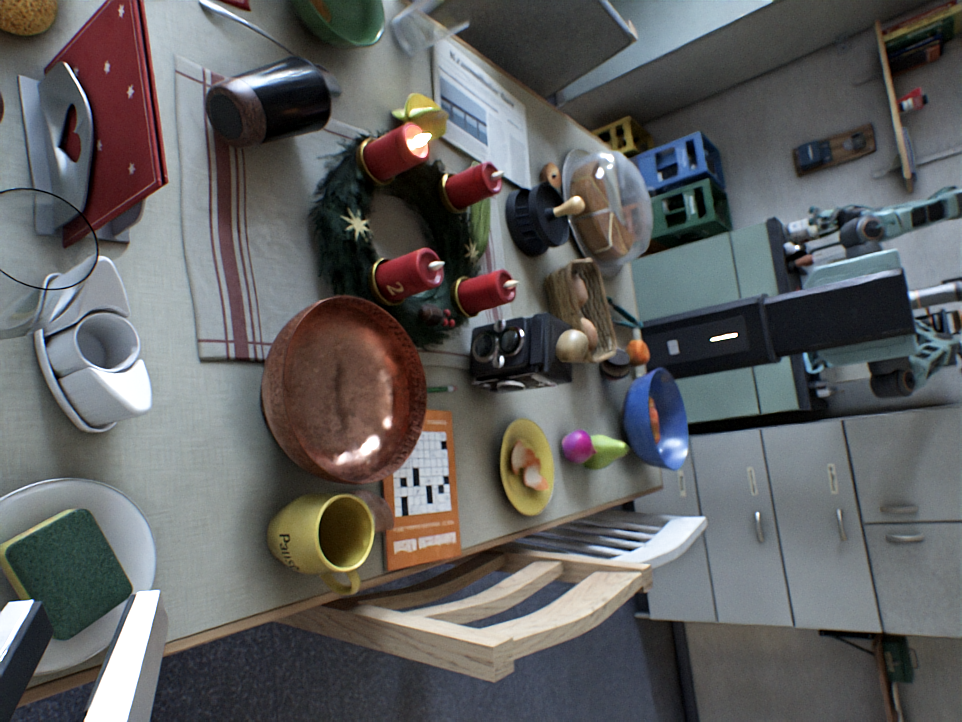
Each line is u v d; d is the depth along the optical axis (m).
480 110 1.168
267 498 0.687
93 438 0.559
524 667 2.206
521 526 1.060
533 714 2.201
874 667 2.753
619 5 2.967
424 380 0.767
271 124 0.697
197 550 0.615
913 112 2.740
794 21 2.712
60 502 0.518
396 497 0.832
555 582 2.457
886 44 2.638
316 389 0.737
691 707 3.193
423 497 0.873
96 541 0.508
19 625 0.159
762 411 2.625
